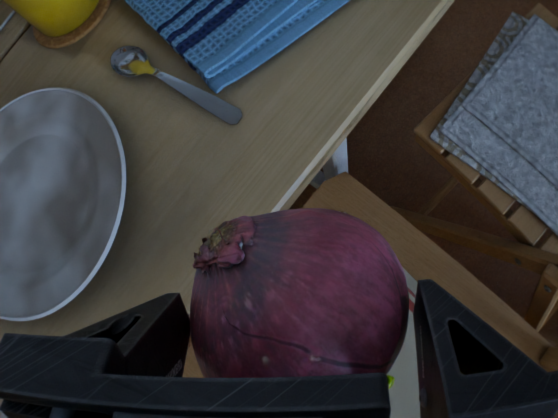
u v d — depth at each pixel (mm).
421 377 123
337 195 603
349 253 121
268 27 337
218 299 122
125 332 117
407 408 517
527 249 532
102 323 115
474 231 666
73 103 348
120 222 335
